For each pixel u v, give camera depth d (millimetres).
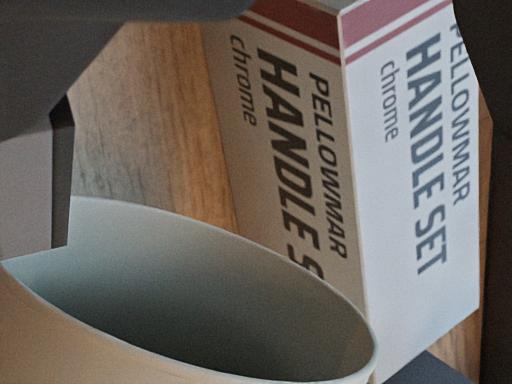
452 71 334
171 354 310
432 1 313
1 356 207
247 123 361
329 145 326
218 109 374
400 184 341
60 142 73
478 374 599
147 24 341
